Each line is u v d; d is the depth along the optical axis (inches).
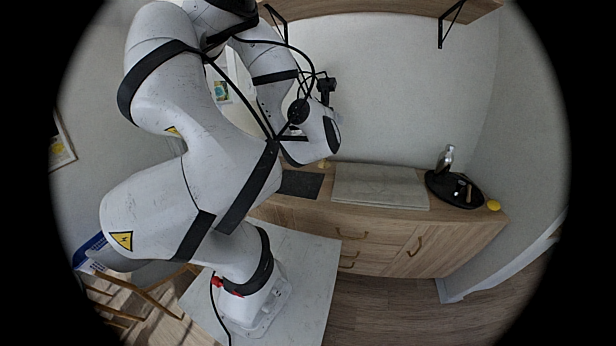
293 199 22.77
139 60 2.67
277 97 11.66
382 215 18.25
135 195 3.02
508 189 12.90
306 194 23.70
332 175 29.08
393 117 27.00
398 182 21.54
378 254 22.54
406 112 25.58
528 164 9.21
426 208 17.67
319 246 15.72
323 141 13.20
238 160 5.59
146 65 2.90
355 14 19.10
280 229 18.28
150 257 3.29
